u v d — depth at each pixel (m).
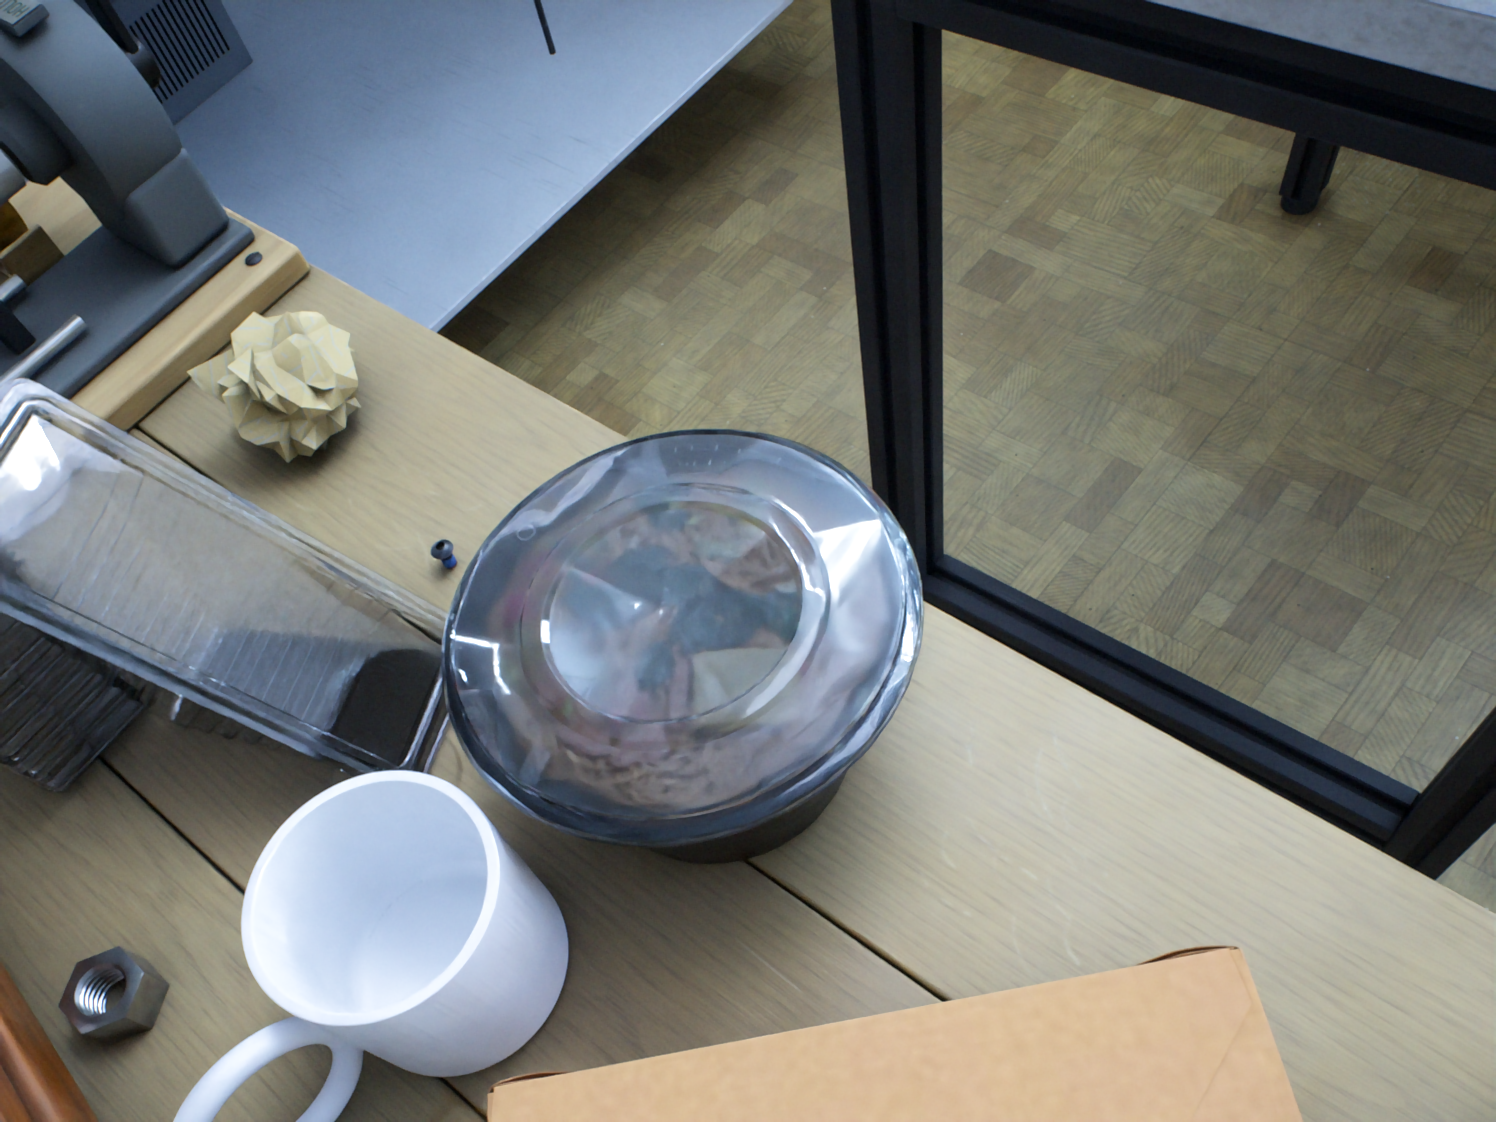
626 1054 0.393
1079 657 1.027
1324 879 0.378
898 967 0.392
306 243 1.463
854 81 0.677
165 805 0.471
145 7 1.525
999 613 1.060
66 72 0.505
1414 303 1.411
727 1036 0.390
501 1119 0.321
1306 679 1.223
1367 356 1.389
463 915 0.418
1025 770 0.413
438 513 0.515
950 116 1.703
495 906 0.341
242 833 0.459
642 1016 0.398
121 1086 0.420
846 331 1.552
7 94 0.533
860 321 0.842
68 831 0.474
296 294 0.598
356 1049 0.381
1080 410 1.428
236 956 0.435
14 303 0.595
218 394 0.525
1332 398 1.371
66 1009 0.419
